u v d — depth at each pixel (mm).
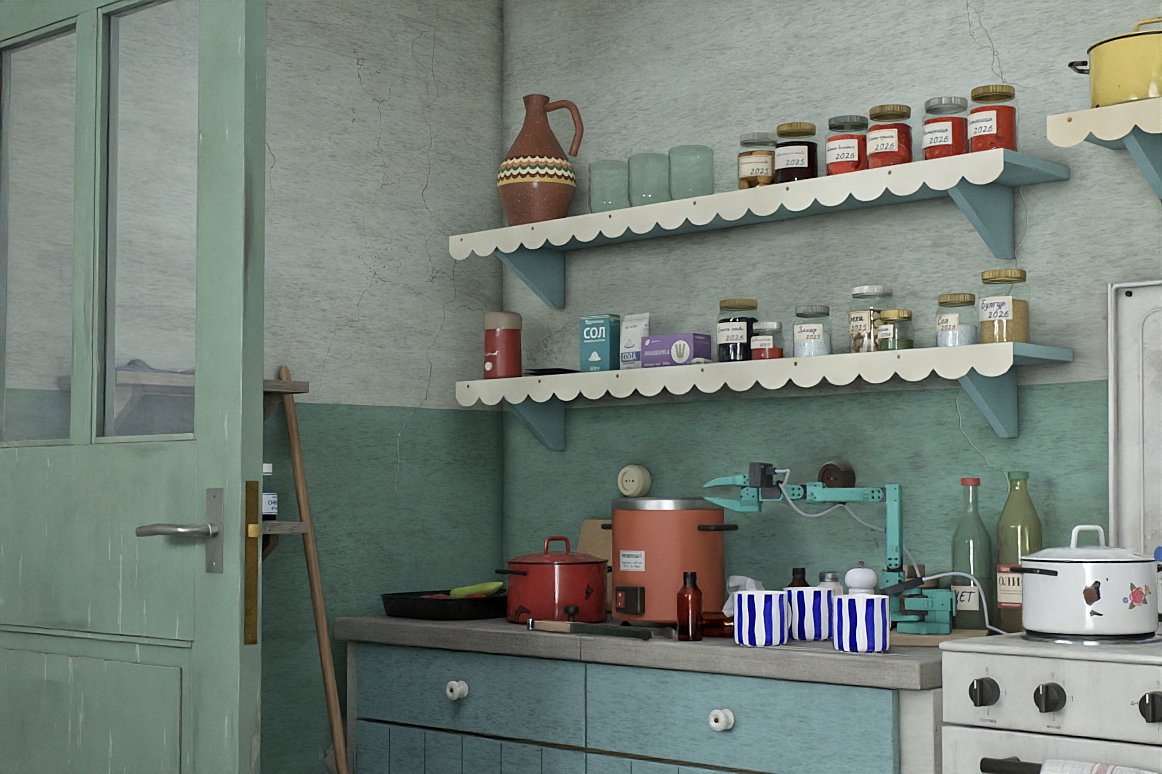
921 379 3160
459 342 3841
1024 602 2473
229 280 2425
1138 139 2695
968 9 3124
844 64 3309
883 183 2961
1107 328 2910
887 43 3243
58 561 2690
